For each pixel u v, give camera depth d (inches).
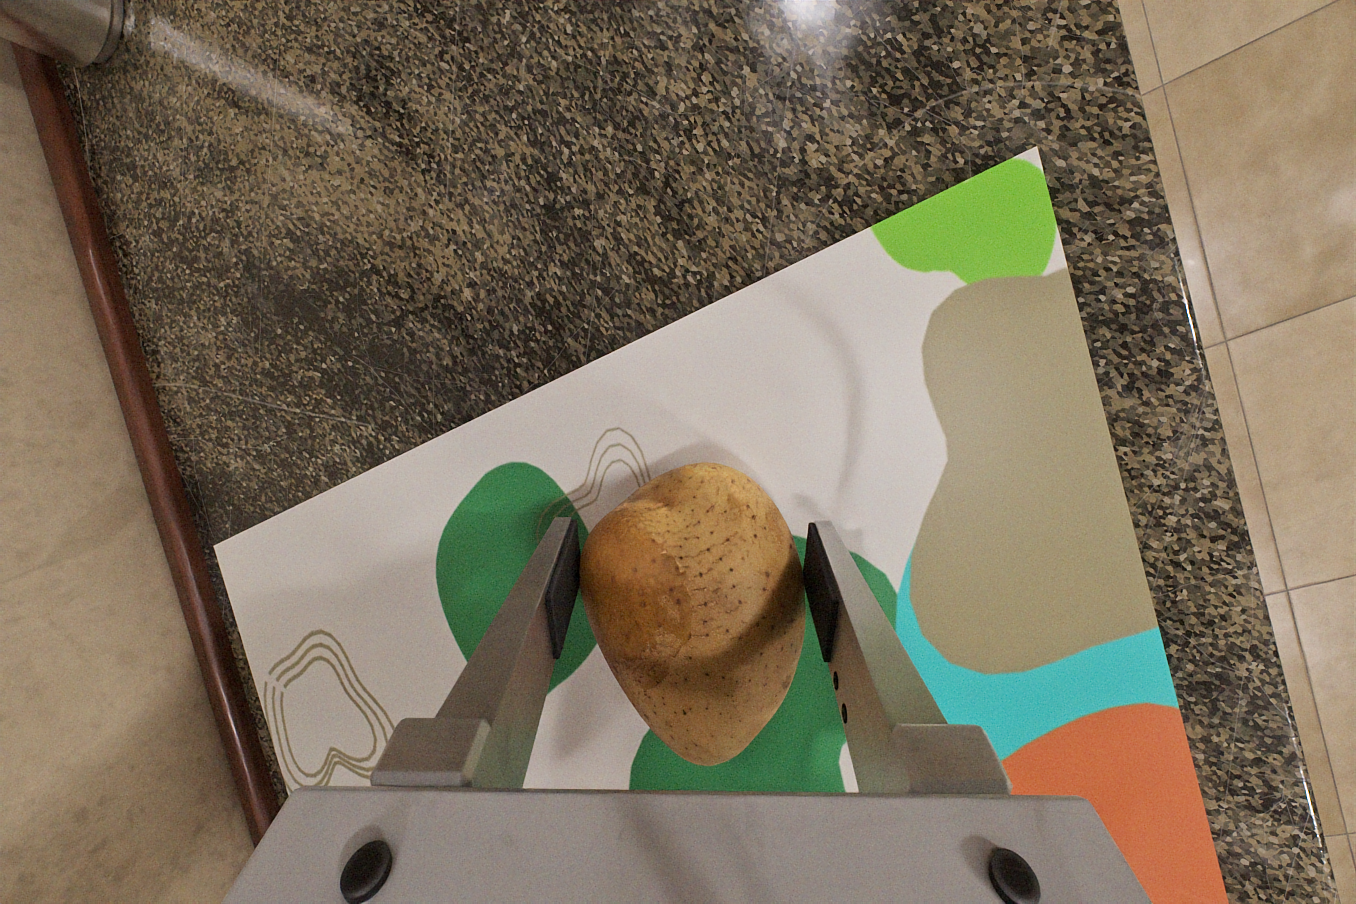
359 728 10.20
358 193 9.09
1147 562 6.46
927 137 6.65
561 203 8.09
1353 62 31.17
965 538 6.89
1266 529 34.55
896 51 6.64
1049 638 6.74
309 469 10.04
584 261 8.08
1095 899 2.58
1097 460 6.39
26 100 10.68
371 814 2.88
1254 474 34.43
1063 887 2.63
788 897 2.58
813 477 7.35
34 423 9.62
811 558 6.19
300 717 10.62
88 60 10.05
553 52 7.88
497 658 4.44
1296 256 32.76
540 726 9.03
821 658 7.57
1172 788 6.53
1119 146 6.12
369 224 9.10
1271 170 32.67
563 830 2.83
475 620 9.18
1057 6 6.15
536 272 8.32
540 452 8.49
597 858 2.71
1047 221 6.29
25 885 8.23
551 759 9.04
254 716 11.16
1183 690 6.49
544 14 7.86
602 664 8.57
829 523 6.30
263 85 9.42
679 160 7.53
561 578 5.63
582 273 8.11
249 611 10.71
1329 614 34.10
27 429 9.51
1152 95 33.90
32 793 8.53
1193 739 6.52
